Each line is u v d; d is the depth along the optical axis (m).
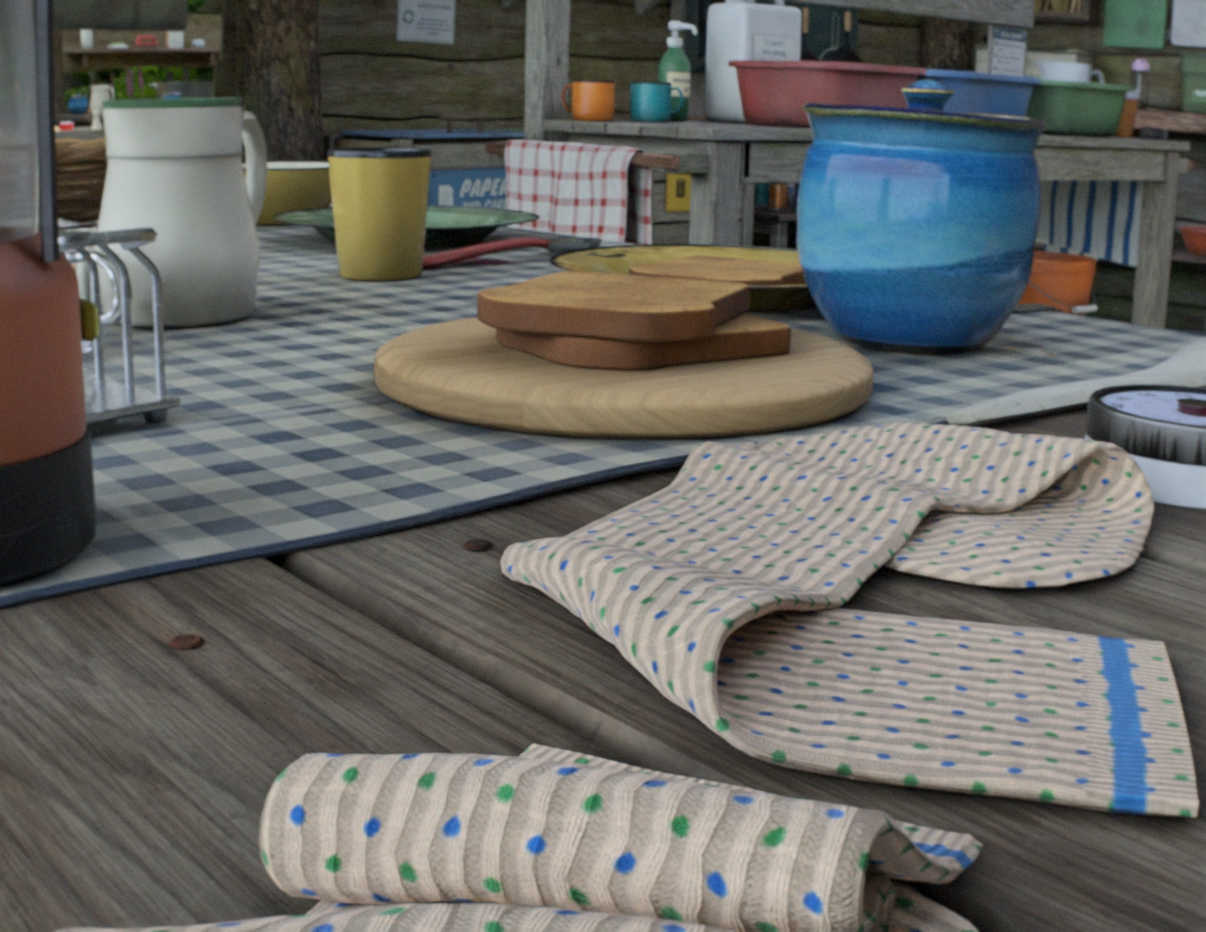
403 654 0.353
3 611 0.371
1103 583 0.416
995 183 0.722
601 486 0.507
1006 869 0.259
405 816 0.213
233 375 0.673
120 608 0.376
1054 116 3.307
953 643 0.353
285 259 1.120
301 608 0.381
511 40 4.725
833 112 0.735
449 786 0.214
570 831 0.204
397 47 4.465
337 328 0.807
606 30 4.960
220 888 0.246
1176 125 5.205
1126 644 0.355
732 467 0.496
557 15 2.907
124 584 0.394
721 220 2.625
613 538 0.432
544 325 0.607
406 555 0.427
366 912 0.182
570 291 0.642
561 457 0.536
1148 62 5.665
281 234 1.306
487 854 0.207
